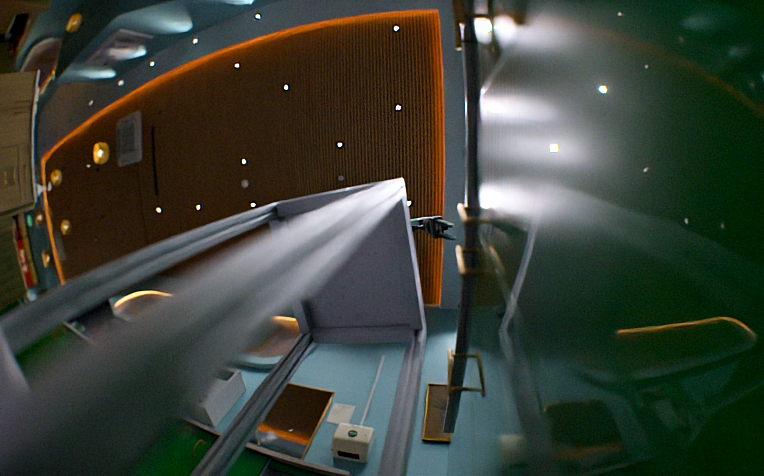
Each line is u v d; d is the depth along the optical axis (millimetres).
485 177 509
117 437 52
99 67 2774
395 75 2986
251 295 139
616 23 75
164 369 85
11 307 2260
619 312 99
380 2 2672
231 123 3502
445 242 3359
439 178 3236
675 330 61
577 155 144
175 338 88
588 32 101
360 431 1679
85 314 2444
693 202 55
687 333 54
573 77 133
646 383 70
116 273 302
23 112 863
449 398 852
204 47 3166
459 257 583
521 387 226
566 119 154
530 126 231
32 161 1093
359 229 329
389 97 3074
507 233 336
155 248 381
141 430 61
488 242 473
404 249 729
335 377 2414
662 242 73
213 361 105
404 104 3069
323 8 2793
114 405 55
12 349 115
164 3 2031
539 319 206
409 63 2916
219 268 148
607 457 79
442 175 3237
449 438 832
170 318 88
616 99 94
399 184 658
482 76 474
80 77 2702
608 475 72
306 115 3319
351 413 1996
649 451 55
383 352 2771
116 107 3831
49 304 186
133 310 97
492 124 417
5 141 746
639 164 85
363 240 783
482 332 477
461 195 3175
